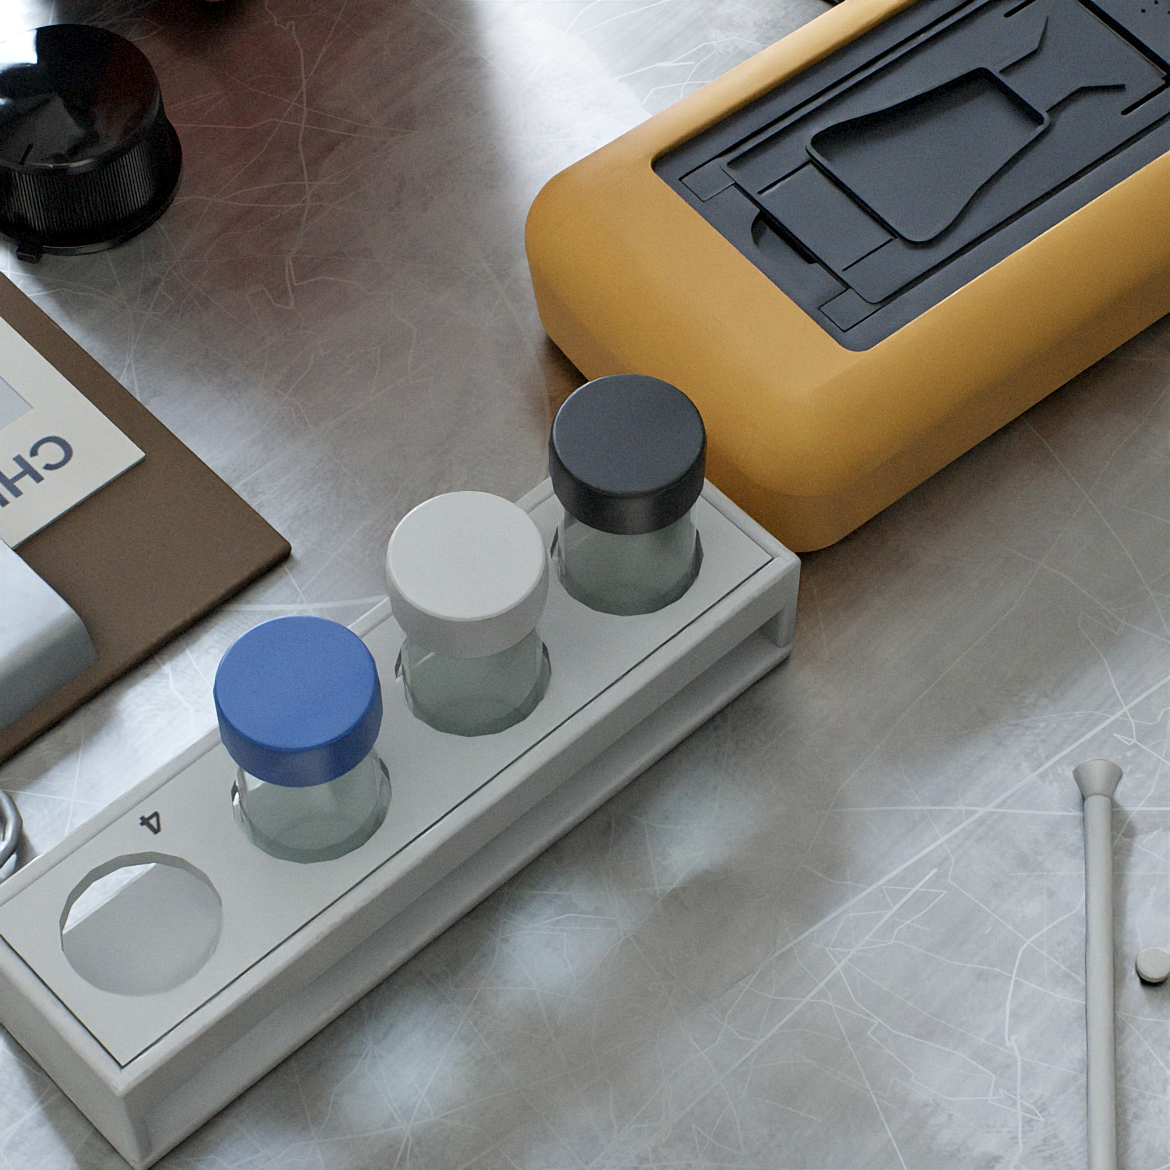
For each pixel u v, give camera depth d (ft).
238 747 1.703
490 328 2.112
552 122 2.212
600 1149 1.791
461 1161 1.787
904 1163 1.786
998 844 1.898
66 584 1.988
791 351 1.941
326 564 2.008
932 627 1.983
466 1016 1.836
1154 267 2.024
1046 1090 1.811
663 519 1.800
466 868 1.874
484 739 1.822
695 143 2.041
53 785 1.920
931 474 2.027
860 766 1.928
